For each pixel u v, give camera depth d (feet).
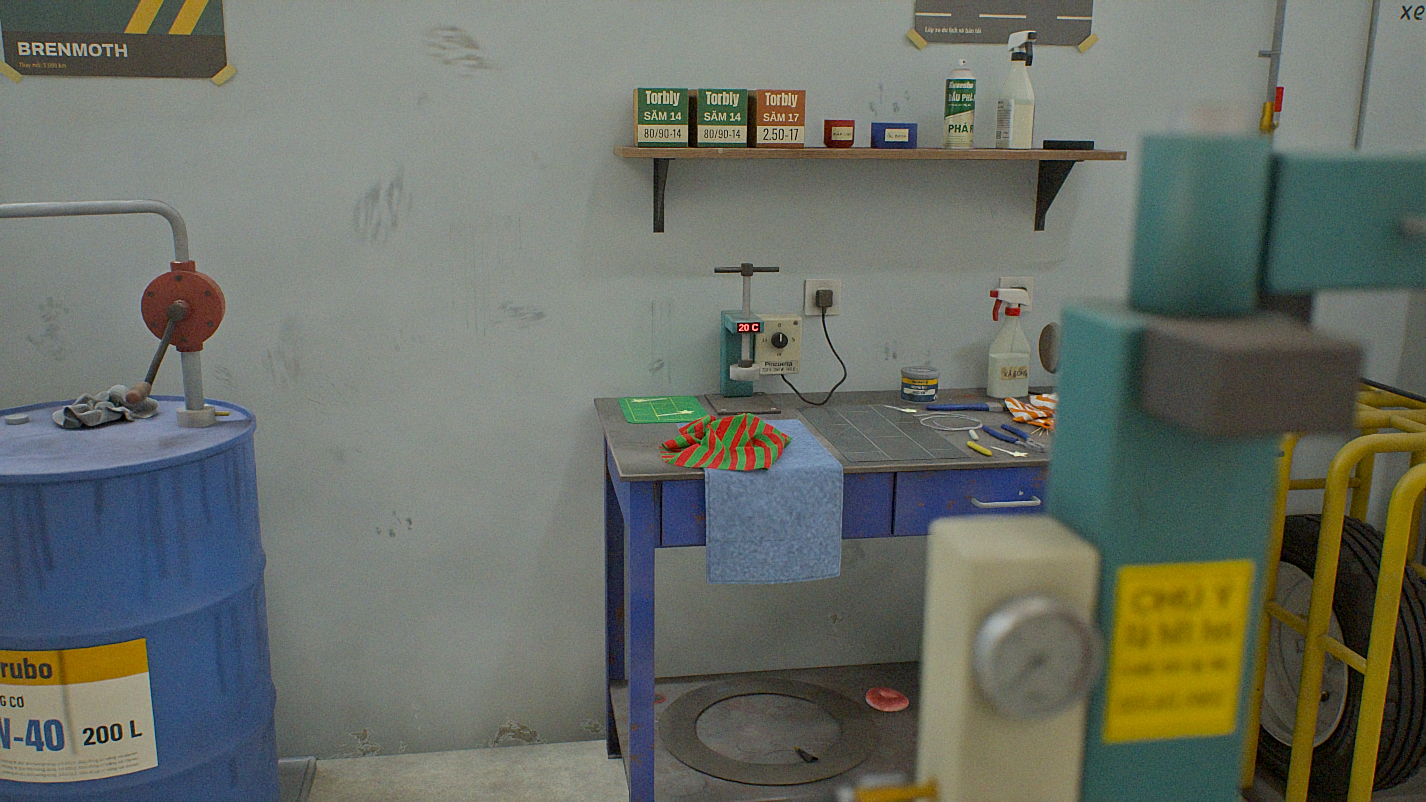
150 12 8.100
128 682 7.019
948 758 2.899
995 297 9.109
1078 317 2.859
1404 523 7.487
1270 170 2.676
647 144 8.285
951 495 7.597
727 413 8.641
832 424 8.408
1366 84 9.566
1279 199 2.660
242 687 7.638
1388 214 2.736
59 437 7.464
